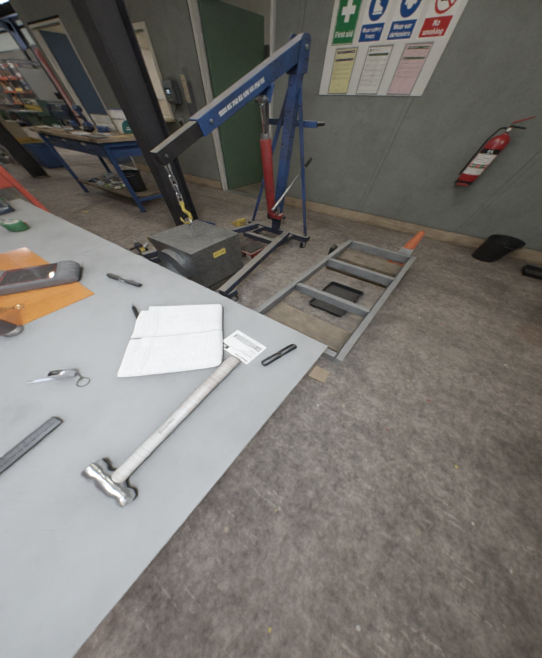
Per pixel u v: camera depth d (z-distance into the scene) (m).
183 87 2.544
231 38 2.295
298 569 0.682
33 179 3.766
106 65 1.258
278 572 0.676
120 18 1.186
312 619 0.616
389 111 1.805
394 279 1.414
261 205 3.087
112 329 0.493
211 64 2.317
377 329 1.423
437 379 1.171
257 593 0.646
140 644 0.582
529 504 0.807
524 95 1.411
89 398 0.379
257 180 3.915
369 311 1.189
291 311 1.278
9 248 0.741
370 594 0.650
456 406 1.067
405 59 1.549
